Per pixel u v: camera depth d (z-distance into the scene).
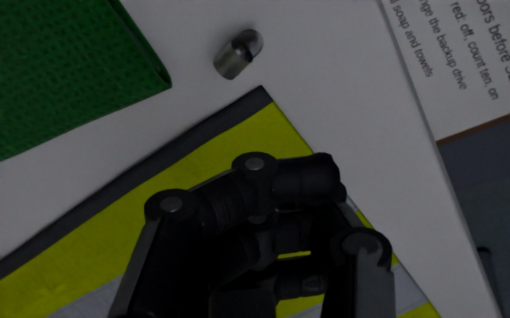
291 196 0.234
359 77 0.387
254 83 0.396
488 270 1.395
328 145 0.417
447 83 0.699
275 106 0.402
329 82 0.391
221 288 0.249
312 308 0.494
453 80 0.697
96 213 0.465
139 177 0.442
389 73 0.384
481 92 0.702
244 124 0.410
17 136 0.419
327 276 0.236
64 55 0.382
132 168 0.439
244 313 0.143
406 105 0.395
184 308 0.212
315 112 0.404
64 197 0.464
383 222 0.450
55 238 0.483
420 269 0.473
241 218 0.227
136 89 0.389
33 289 0.508
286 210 0.252
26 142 0.422
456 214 0.441
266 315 0.142
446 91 0.705
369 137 0.411
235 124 0.410
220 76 0.395
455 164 0.766
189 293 0.218
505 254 1.453
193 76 0.397
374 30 0.369
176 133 0.423
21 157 0.446
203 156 0.427
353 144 0.415
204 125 0.413
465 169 0.769
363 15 0.364
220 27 0.376
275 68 0.388
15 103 0.405
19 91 0.400
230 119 0.409
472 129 0.731
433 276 0.476
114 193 0.452
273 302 0.146
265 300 0.146
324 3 0.362
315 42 0.376
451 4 0.648
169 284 0.189
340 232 0.234
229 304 0.145
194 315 0.214
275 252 0.247
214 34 0.379
